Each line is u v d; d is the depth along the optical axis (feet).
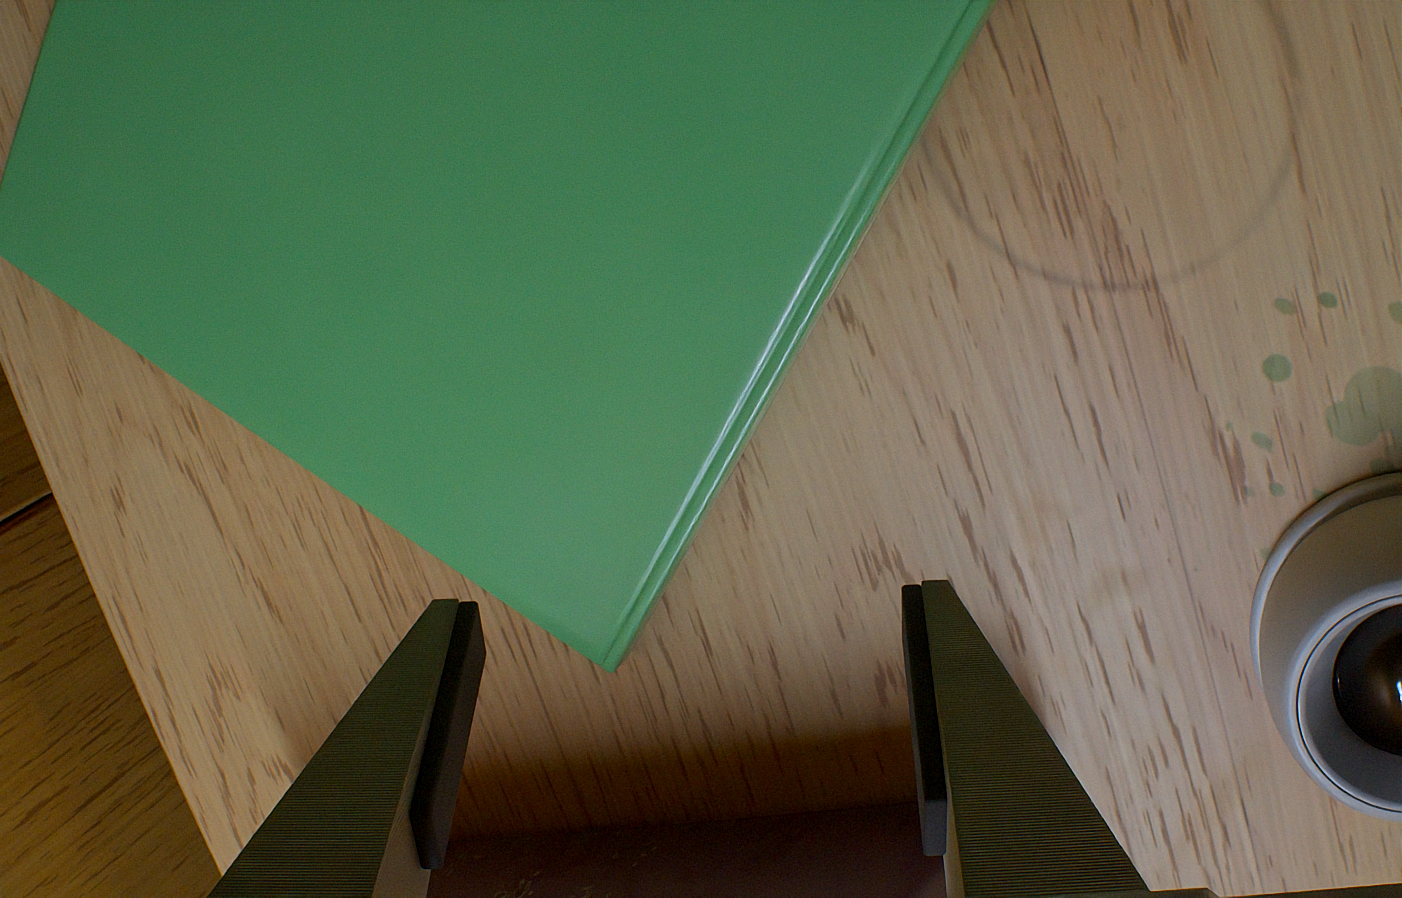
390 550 1.235
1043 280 1.011
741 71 0.995
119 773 1.471
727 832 1.180
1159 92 0.952
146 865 1.476
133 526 1.312
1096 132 0.972
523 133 1.054
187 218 1.158
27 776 1.376
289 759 1.338
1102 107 0.966
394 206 1.101
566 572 1.150
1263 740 1.061
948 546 1.089
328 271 1.134
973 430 1.058
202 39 1.107
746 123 1.004
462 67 1.052
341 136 1.097
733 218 1.027
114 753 1.471
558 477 1.127
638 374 1.083
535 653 1.222
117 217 1.178
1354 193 0.933
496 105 1.053
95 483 1.311
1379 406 0.968
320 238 1.127
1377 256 0.940
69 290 1.215
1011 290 1.020
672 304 1.059
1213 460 1.013
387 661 0.554
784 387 1.090
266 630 1.301
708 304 1.051
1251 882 1.096
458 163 1.075
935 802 0.490
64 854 1.393
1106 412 1.025
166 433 1.270
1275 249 0.959
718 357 1.061
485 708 1.254
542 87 1.039
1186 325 0.991
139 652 1.356
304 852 0.468
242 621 1.306
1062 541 1.062
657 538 1.118
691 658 1.180
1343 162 0.929
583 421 1.107
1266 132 0.939
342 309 1.140
